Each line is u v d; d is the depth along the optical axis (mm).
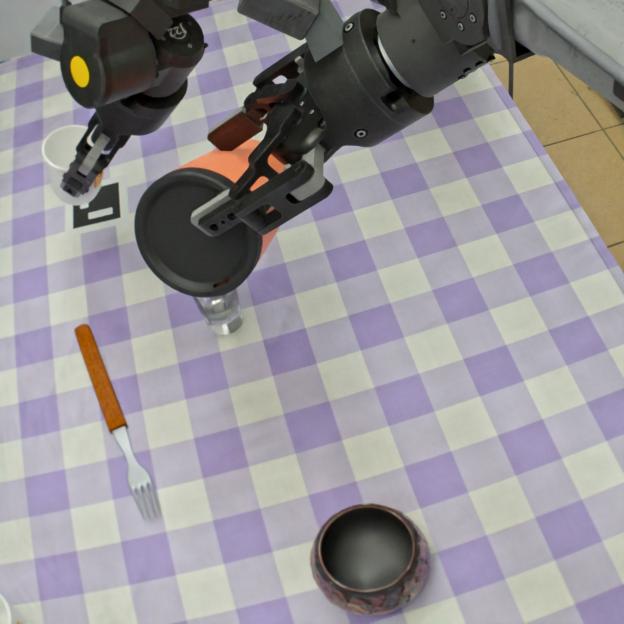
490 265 821
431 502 649
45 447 697
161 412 723
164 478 675
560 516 629
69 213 908
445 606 582
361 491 660
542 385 721
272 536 634
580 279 800
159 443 700
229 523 643
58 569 610
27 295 827
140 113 687
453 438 690
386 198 895
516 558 607
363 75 495
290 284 822
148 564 616
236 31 1128
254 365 756
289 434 703
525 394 716
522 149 932
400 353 757
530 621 566
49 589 595
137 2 601
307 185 497
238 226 561
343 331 778
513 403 710
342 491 661
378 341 768
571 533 617
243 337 779
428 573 576
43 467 682
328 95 505
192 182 556
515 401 712
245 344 774
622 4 377
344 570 600
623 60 356
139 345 778
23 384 747
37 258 863
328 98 505
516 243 838
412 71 496
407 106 503
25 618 561
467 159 927
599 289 790
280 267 838
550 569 597
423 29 487
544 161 916
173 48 655
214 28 1138
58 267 853
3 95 1072
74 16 596
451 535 626
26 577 602
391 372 743
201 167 565
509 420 699
